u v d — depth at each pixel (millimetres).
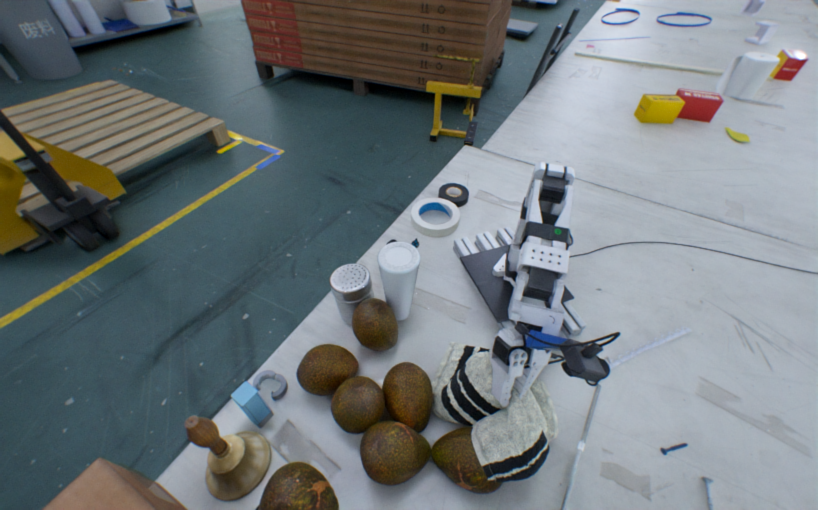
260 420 508
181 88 3035
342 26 2685
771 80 1515
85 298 1530
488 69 2984
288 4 2701
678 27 2093
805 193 960
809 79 1540
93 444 1147
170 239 1786
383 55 2729
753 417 548
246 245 1770
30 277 1602
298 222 1896
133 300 1528
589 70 1569
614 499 469
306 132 2562
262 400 491
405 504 460
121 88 2660
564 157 1056
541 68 1376
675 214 885
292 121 2673
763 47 1845
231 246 1763
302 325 640
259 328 1450
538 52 3939
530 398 483
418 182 2171
